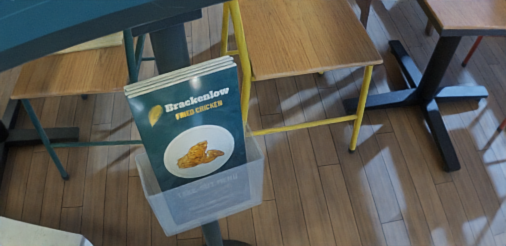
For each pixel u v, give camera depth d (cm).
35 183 129.6
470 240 116.6
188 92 34.5
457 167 128.9
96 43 105.4
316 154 138.6
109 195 127.9
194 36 176.7
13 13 22.0
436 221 121.7
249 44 105.7
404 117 148.7
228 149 41.5
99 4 24.7
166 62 33.5
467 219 121.4
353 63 101.7
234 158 42.8
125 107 151.4
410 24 184.4
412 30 181.6
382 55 170.0
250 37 107.4
